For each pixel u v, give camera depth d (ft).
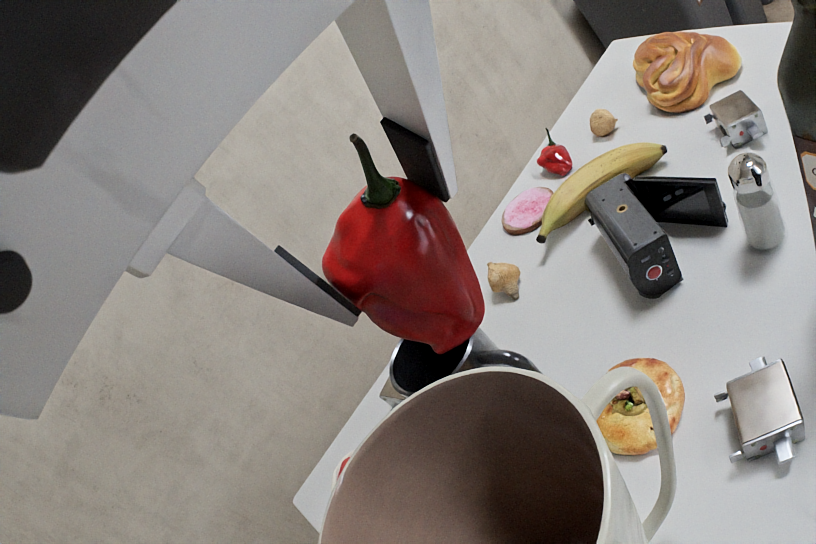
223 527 3.833
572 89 5.540
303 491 1.822
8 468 2.723
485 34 4.744
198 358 3.611
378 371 4.555
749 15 5.226
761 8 5.527
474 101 4.773
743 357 1.160
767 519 0.881
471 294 0.501
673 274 1.401
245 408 3.873
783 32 1.759
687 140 1.759
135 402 3.343
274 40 0.168
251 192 3.701
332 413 4.337
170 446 3.528
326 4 0.177
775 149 1.465
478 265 2.052
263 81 0.176
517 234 2.017
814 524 0.800
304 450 4.218
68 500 3.028
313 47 3.796
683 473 1.082
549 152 2.090
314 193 3.999
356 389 4.447
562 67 5.410
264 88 0.179
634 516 0.667
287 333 4.017
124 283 3.223
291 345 4.049
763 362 1.064
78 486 3.081
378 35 0.312
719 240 1.419
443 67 4.522
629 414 1.205
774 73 1.662
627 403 1.217
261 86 0.177
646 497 1.103
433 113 0.392
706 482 1.031
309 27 0.178
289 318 4.013
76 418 3.068
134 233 0.164
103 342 3.166
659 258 1.362
